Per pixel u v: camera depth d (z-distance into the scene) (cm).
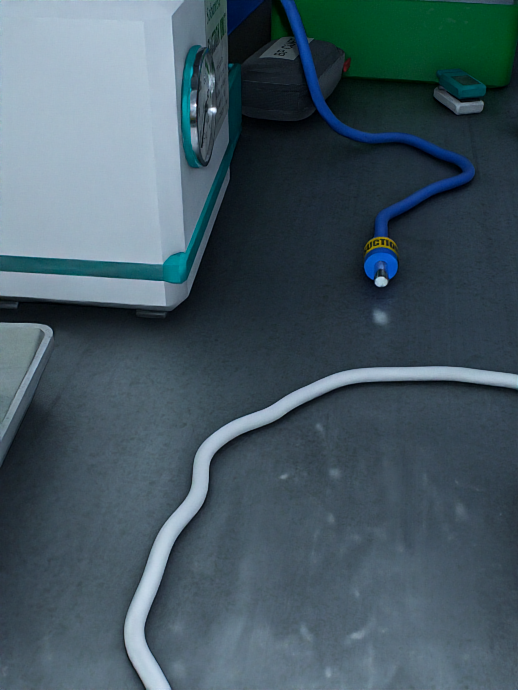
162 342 50.3
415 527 37.9
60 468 41.2
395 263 55.3
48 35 41.9
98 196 46.9
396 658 32.3
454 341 50.4
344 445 42.6
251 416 43.2
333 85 85.2
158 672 31.0
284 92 78.1
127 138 44.7
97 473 40.9
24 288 51.3
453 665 32.1
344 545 37.0
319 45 84.9
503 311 53.3
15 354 45.0
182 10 44.4
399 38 90.3
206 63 48.8
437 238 61.7
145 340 50.5
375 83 92.8
